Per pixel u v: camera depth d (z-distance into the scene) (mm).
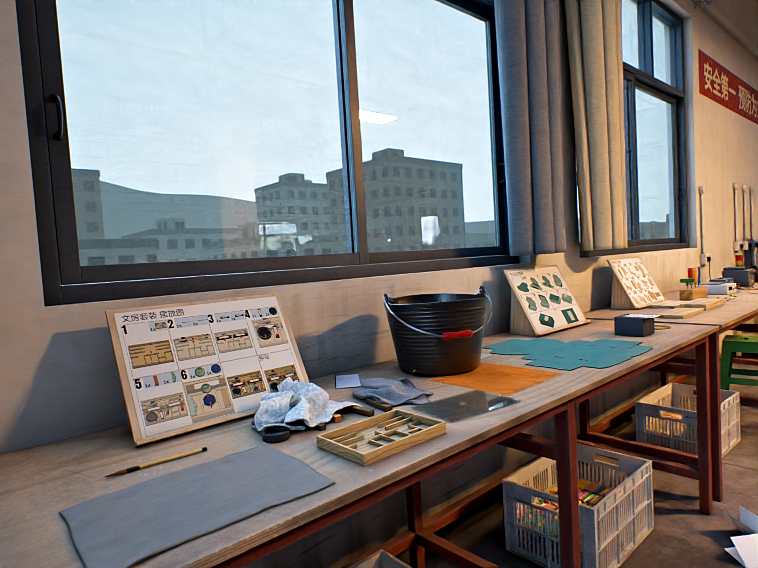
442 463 990
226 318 1310
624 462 2093
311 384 1221
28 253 1111
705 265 4267
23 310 1105
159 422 1098
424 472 956
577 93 2598
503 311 2309
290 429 1091
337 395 1371
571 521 1338
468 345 1507
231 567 697
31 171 1114
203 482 857
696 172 4109
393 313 1511
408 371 1551
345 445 985
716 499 2234
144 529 713
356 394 1320
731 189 4787
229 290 1431
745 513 1971
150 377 1132
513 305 2188
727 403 2742
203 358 1223
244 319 1339
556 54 2227
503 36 2133
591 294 2886
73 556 659
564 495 1347
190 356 1207
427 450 947
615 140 2635
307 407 1107
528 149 2176
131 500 807
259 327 1353
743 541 1828
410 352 1521
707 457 2113
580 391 1304
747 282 3673
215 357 1242
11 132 1090
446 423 1092
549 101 2209
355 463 906
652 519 2030
